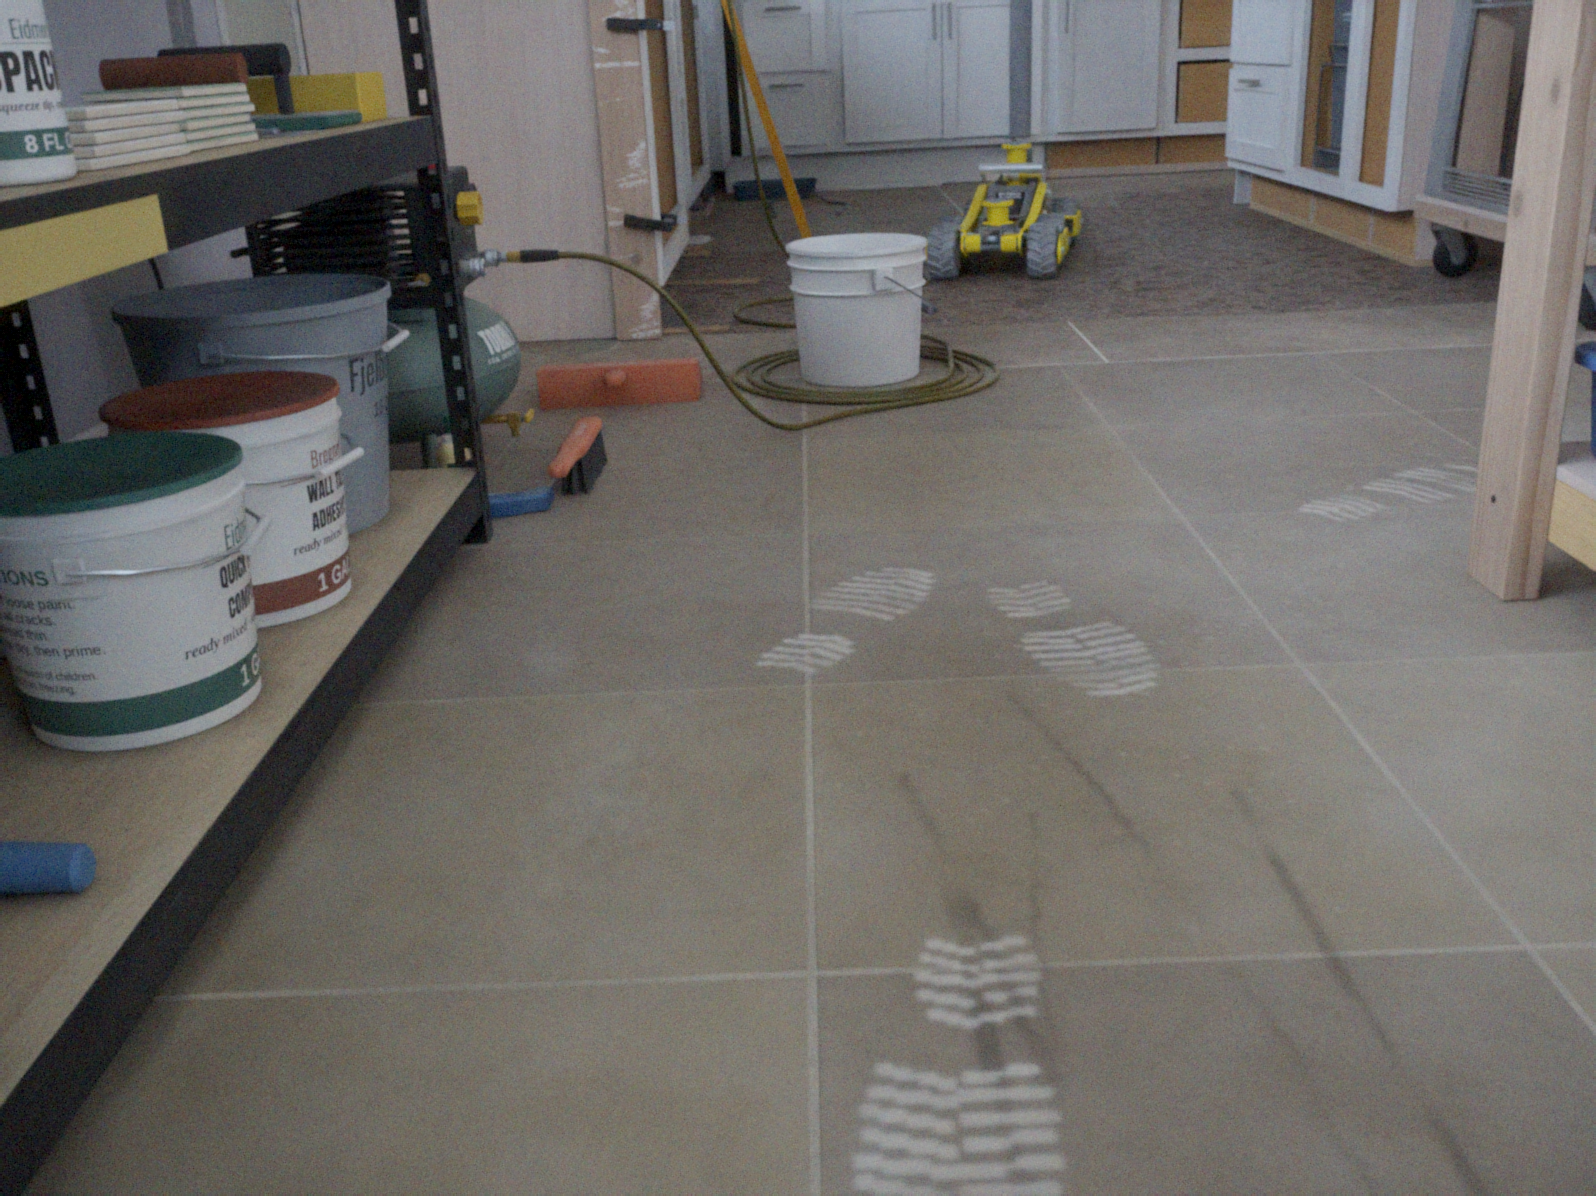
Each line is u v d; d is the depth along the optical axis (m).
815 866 1.075
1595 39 1.305
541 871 1.086
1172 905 1.006
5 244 0.761
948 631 1.487
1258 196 4.657
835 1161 0.791
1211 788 1.157
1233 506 1.828
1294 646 1.411
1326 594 1.534
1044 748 1.235
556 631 1.538
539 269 3.048
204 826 0.988
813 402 2.450
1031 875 1.050
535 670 1.443
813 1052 0.878
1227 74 5.802
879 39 5.748
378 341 1.562
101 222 0.866
